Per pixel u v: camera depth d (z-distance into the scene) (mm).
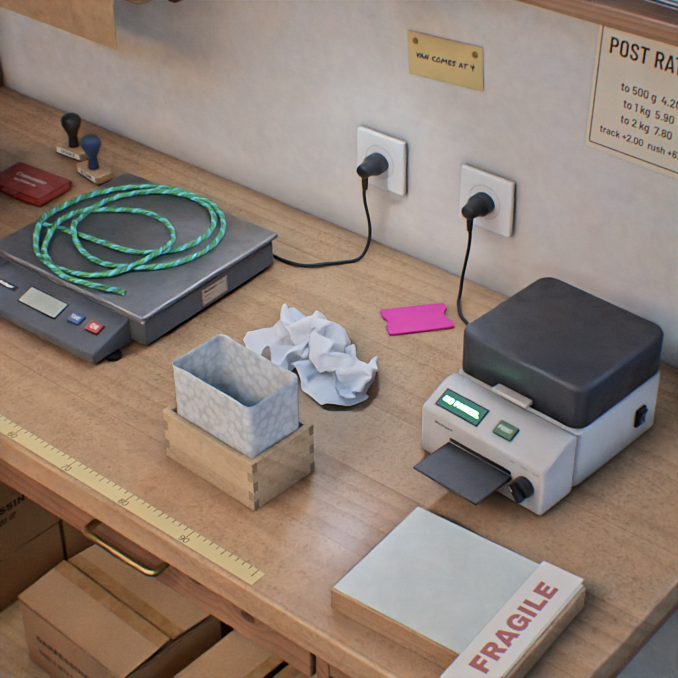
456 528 1612
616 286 1914
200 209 2135
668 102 1732
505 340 1699
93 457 1768
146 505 1695
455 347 1945
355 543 1640
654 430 1798
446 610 1511
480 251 2045
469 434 1691
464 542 1594
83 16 2054
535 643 1475
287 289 2065
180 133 2358
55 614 2337
